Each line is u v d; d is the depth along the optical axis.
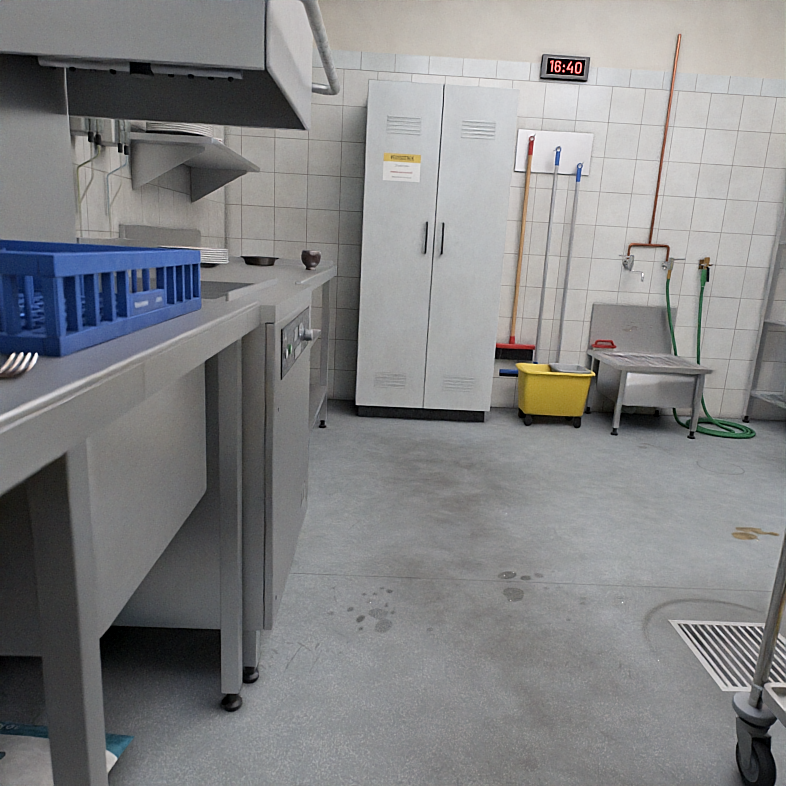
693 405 3.675
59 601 0.576
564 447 3.396
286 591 1.854
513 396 4.182
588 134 3.800
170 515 0.951
